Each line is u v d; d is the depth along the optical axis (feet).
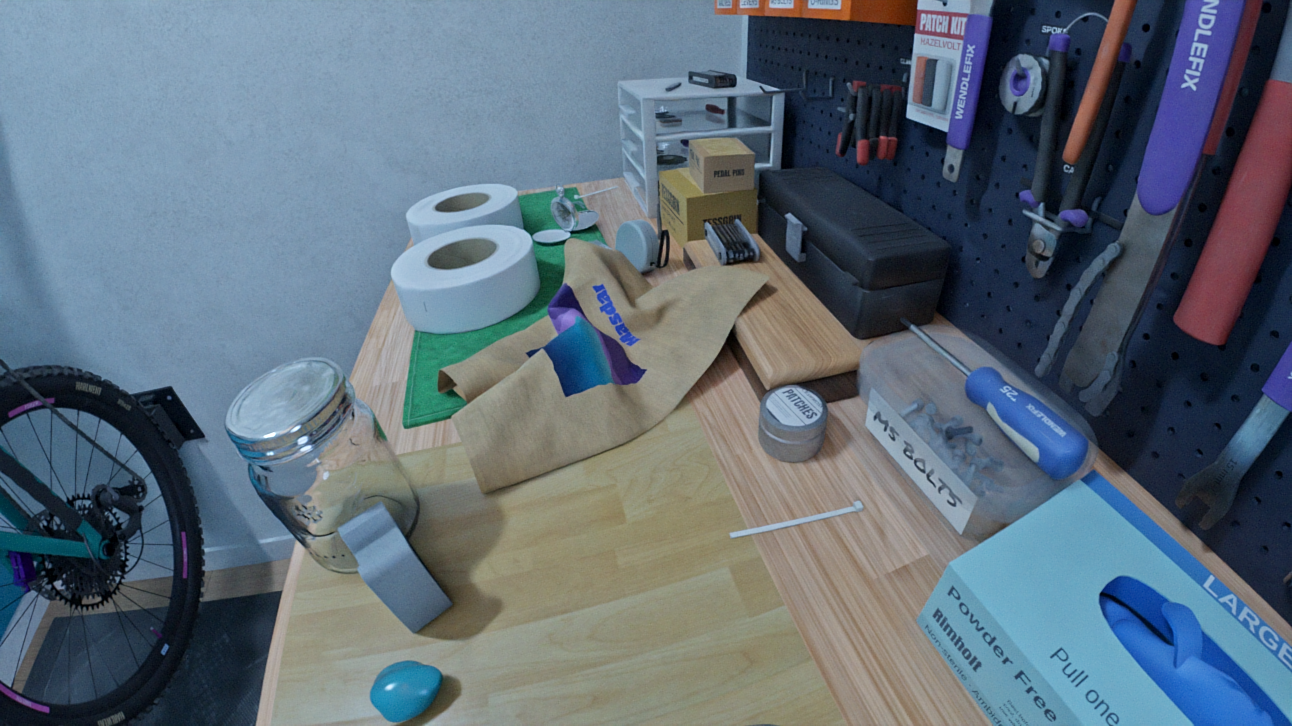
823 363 1.293
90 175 1.763
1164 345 1.004
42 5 1.223
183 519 2.522
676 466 1.150
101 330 2.136
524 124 2.892
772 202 2.034
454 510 0.989
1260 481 0.807
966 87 1.275
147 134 1.870
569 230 2.199
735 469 1.155
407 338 1.515
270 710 0.565
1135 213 0.796
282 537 3.514
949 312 1.715
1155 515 1.017
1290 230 0.708
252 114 2.145
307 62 2.167
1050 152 1.135
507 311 1.606
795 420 1.141
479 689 0.686
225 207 2.290
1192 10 0.606
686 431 1.247
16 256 1.634
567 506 1.032
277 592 3.301
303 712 0.579
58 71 1.426
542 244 2.113
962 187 1.542
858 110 1.624
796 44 2.321
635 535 0.985
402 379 1.343
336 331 2.984
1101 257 0.858
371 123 2.495
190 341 2.505
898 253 1.482
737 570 0.931
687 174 2.198
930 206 1.704
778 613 0.857
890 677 0.756
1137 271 0.811
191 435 2.745
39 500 1.326
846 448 1.221
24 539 1.175
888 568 0.942
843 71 2.013
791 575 0.928
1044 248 1.208
